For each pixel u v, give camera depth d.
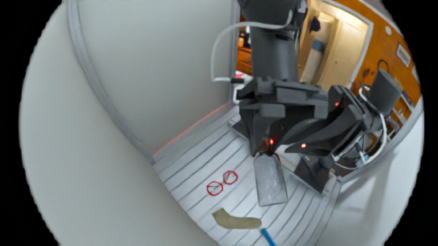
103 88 0.256
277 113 0.090
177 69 0.443
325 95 0.095
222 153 0.609
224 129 0.706
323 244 0.224
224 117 0.765
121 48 0.242
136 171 0.274
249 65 2.013
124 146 0.307
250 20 0.090
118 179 0.152
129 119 0.399
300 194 0.453
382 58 0.480
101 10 0.113
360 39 1.033
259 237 0.352
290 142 0.183
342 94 0.106
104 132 0.203
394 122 0.442
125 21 0.195
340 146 0.134
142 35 0.266
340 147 0.139
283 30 0.092
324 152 0.157
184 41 0.385
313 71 2.601
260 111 0.091
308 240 0.296
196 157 0.601
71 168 0.055
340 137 0.118
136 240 0.075
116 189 0.125
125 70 0.294
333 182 0.460
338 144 0.123
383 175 0.152
